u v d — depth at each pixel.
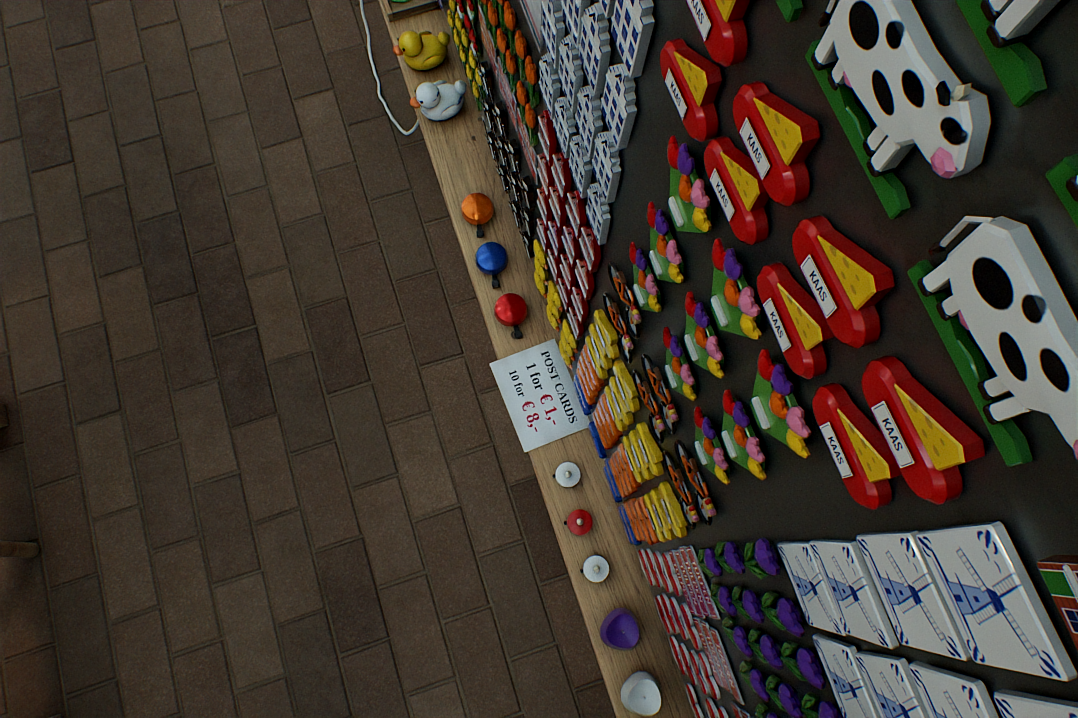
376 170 1.746
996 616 0.253
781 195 0.298
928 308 0.237
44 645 1.468
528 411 1.139
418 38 1.231
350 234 1.703
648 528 0.847
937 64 0.203
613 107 0.487
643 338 0.643
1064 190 0.174
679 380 0.549
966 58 0.198
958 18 0.197
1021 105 0.180
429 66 1.268
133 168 1.741
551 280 1.023
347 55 1.828
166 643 1.471
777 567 0.464
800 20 0.267
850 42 0.228
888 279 0.257
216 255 1.687
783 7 0.264
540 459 1.122
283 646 1.471
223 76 1.809
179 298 1.662
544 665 1.466
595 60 0.494
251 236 1.699
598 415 0.956
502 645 1.477
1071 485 0.210
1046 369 0.191
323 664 1.462
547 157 0.756
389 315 1.652
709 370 0.458
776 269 0.334
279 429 1.583
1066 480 0.211
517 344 1.169
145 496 1.544
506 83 0.892
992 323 0.205
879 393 0.272
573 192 0.701
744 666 0.629
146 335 1.635
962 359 0.229
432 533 1.530
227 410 1.596
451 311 1.660
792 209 0.316
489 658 1.468
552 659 1.469
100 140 1.760
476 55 0.995
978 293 0.208
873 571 0.333
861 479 0.307
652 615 1.065
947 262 0.217
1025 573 0.237
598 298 0.780
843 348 0.311
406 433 1.584
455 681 1.458
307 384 1.610
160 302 1.657
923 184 0.231
